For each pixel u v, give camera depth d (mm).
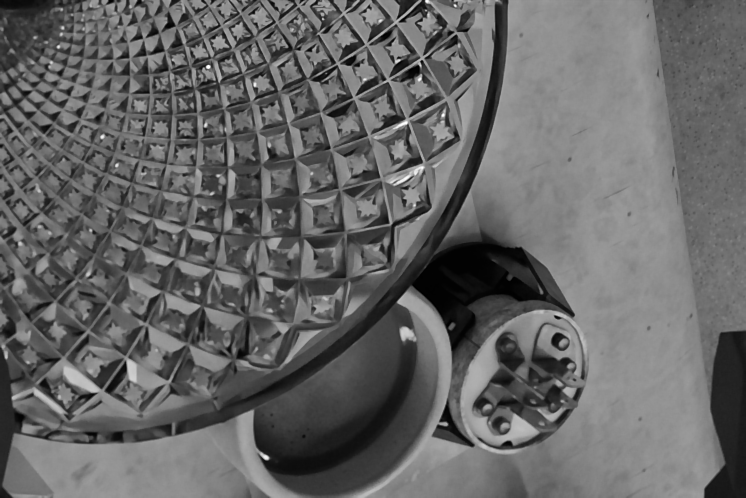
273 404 494
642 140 594
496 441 551
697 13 1769
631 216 601
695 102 1797
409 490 584
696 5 1766
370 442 511
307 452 503
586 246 594
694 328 632
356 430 510
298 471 502
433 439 583
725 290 1884
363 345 504
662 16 1748
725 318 1895
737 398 91
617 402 619
